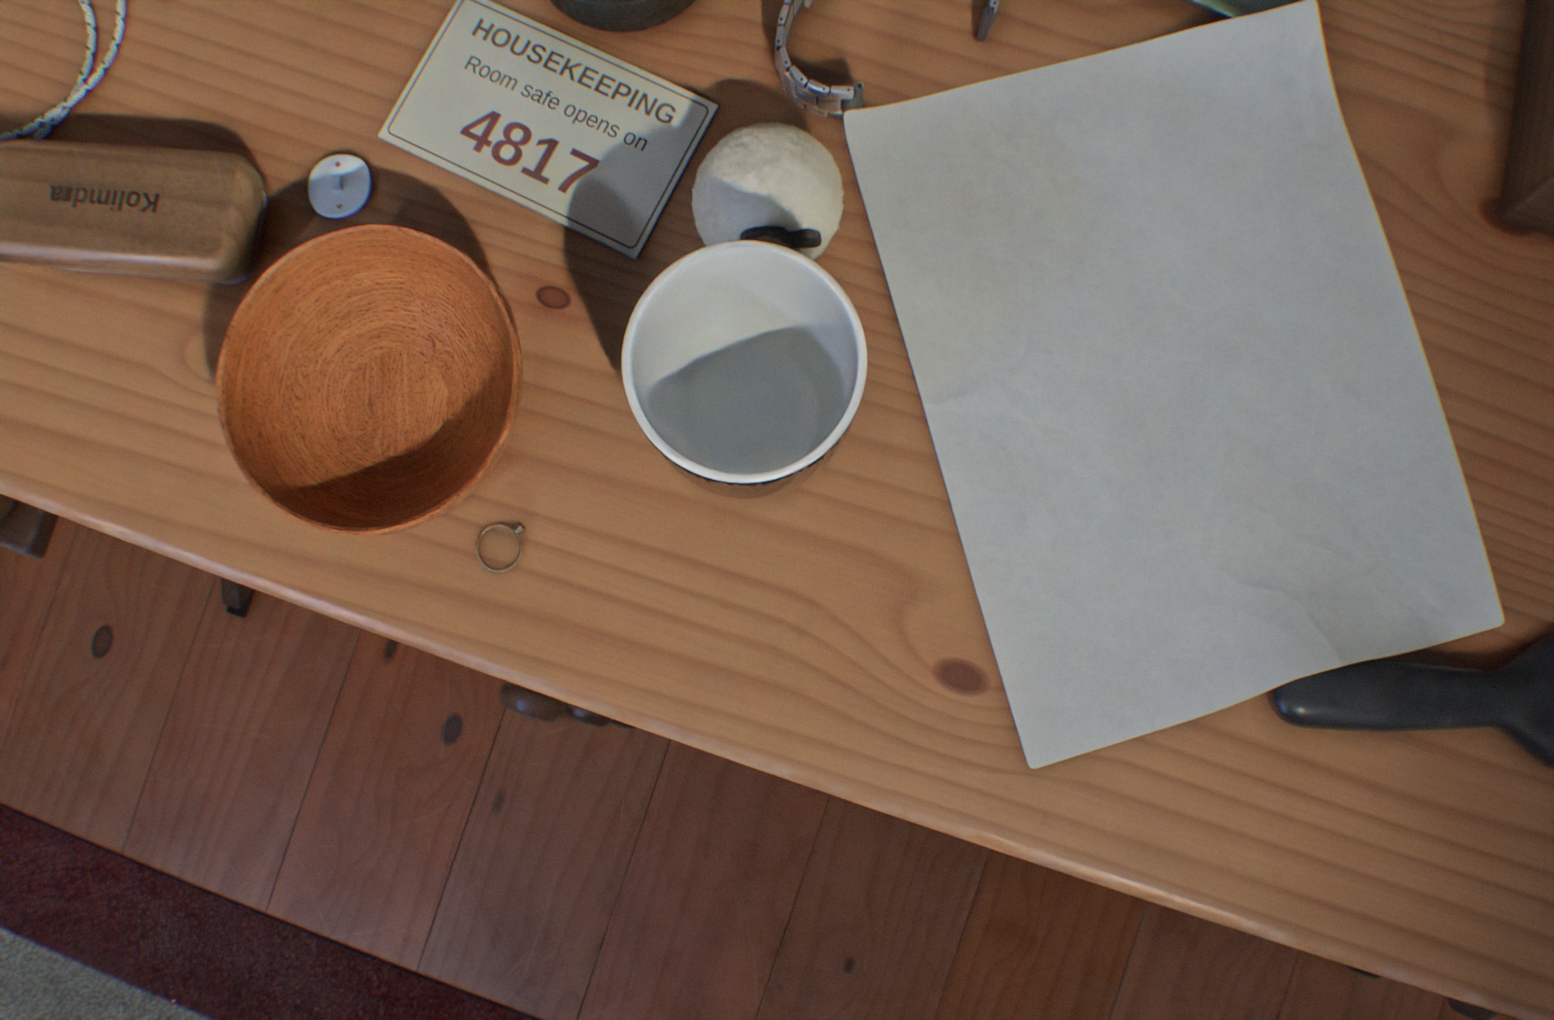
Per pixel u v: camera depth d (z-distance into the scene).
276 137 0.621
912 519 0.599
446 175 0.618
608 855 1.439
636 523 0.599
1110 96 0.621
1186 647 0.590
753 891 1.434
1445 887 0.580
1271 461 0.601
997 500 0.599
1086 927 1.428
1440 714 0.571
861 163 0.614
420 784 1.448
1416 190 0.616
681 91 0.620
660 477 0.602
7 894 1.429
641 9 0.603
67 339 0.610
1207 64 0.618
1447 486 0.600
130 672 1.462
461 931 1.430
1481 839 0.582
